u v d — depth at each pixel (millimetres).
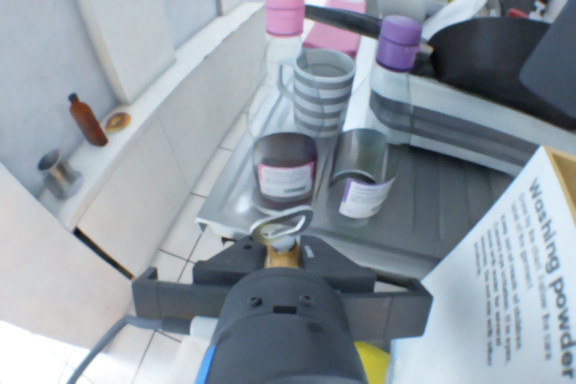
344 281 138
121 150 879
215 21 1492
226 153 1619
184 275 1191
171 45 1134
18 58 551
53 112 738
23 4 494
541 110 236
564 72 122
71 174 744
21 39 537
